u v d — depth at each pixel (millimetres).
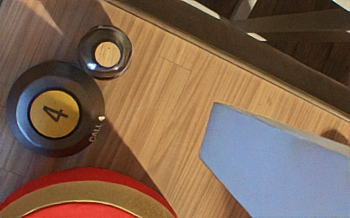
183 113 392
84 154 380
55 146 347
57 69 342
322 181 64
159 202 367
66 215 321
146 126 387
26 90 334
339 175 61
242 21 824
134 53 373
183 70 385
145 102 383
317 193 64
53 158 375
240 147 89
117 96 377
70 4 355
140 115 384
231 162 91
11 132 364
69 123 342
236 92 399
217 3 1086
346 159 60
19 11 348
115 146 385
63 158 377
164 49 378
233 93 398
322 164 65
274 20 678
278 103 409
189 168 403
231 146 93
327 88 449
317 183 65
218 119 101
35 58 357
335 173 62
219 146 98
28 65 357
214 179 410
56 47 359
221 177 94
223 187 413
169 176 400
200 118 396
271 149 78
